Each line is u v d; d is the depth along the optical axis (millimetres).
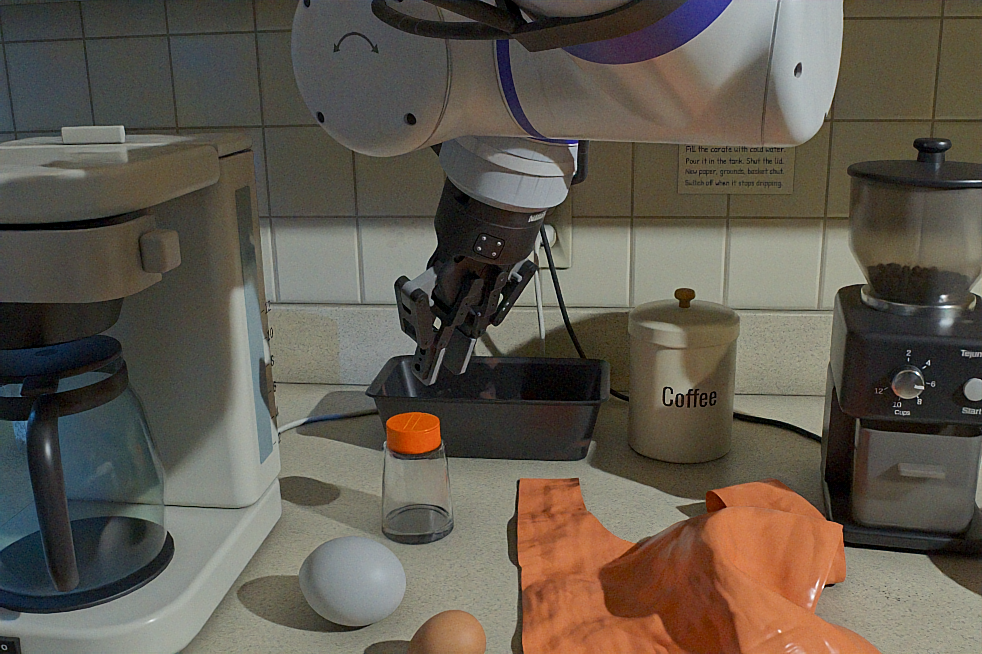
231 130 1136
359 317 1166
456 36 386
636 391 960
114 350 655
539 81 452
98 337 687
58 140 750
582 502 867
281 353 1193
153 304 733
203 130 1140
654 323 924
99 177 559
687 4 344
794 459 952
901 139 1038
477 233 663
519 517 832
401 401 956
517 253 679
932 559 760
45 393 586
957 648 646
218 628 692
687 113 420
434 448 798
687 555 666
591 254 1120
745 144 439
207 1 1096
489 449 965
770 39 385
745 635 591
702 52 375
